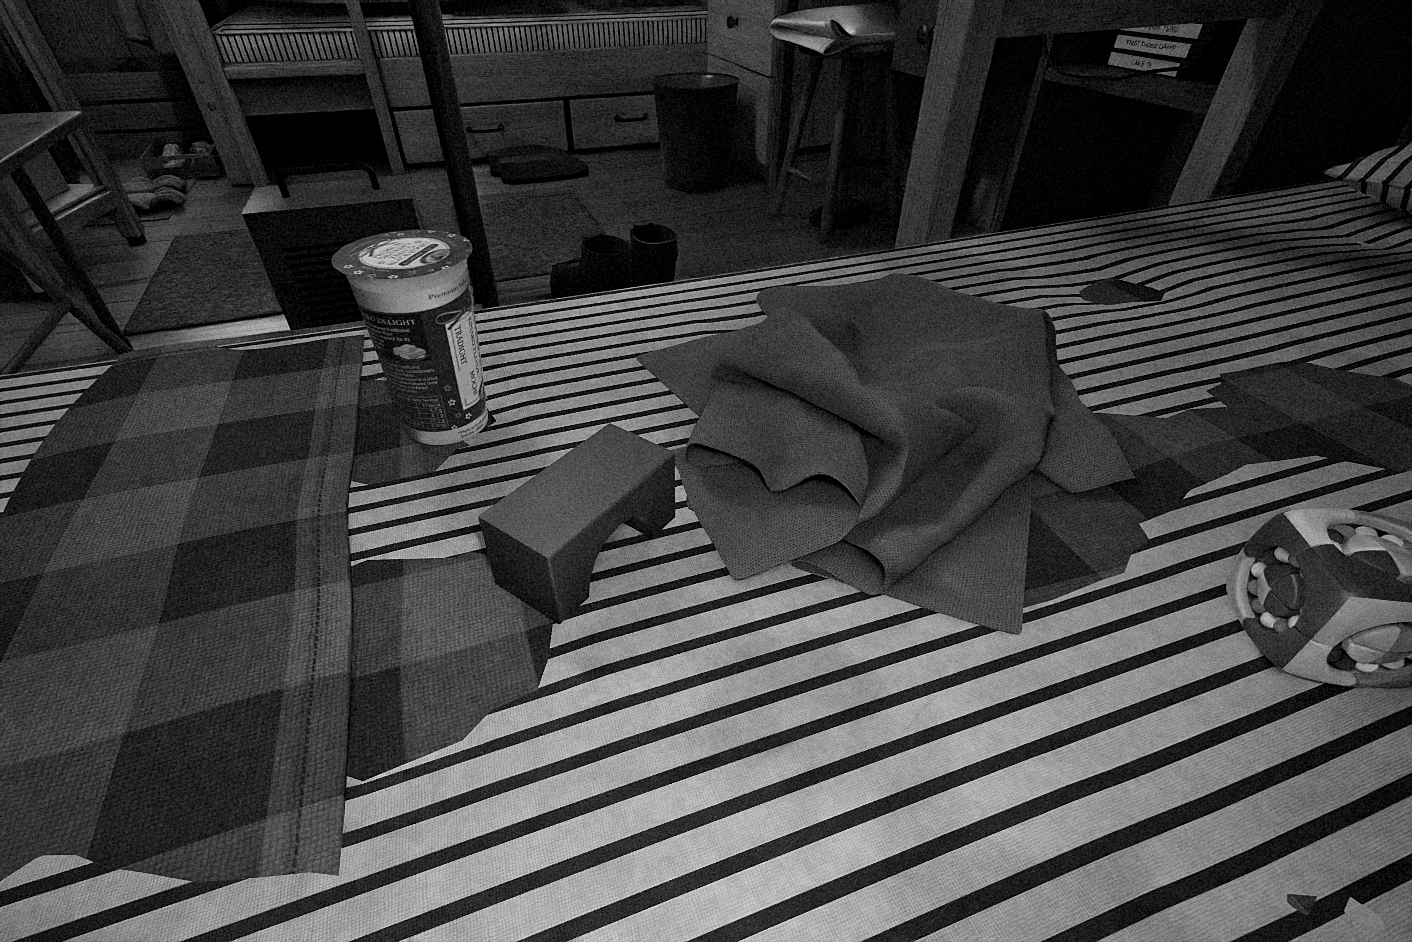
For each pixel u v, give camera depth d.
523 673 0.293
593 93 2.465
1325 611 0.261
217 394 0.450
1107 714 0.274
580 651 0.300
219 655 0.294
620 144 2.594
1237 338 0.522
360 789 0.254
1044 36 1.161
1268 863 0.237
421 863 0.231
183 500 0.369
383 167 2.447
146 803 0.247
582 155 2.576
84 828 0.241
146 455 0.398
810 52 1.664
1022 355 0.447
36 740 0.265
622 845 0.234
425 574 0.336
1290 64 0.799
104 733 0.267
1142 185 1.435
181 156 2.271
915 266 0.622
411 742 0.269
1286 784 0.255
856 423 0.377
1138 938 0.213
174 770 0.256
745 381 0.463
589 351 0.501
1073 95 1.255
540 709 0.278
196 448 0.404
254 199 1.142
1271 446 0.419
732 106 2.108
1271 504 0.376
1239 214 0.721
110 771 0.256
